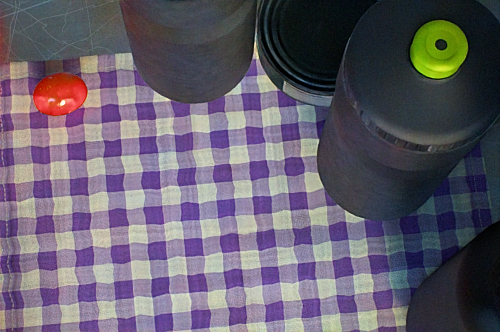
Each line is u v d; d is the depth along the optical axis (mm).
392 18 505
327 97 679
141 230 684
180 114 701
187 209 688
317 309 675
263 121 701
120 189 690
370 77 499
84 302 674
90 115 700
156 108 702
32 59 709
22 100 702
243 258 681
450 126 495
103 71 707
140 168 693
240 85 706
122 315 672
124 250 681
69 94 679
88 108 701
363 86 500
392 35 501
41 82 683
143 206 688
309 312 674
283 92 701
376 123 500
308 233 685
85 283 676
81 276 677
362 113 507
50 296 674
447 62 480
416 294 649
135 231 684
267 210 688
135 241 683
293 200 690
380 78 498
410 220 688
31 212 686
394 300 677
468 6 508
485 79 498
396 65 497
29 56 710
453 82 495
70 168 693
